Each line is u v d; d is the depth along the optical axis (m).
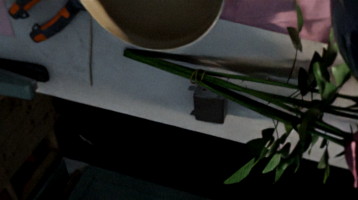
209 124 0.616
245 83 0.541
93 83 0.634
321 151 0.582
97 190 2.087
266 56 0.503
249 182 2.061
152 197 2.068
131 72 0.593
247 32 0.488
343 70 0.373
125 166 2.276
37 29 0.558
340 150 0.570
